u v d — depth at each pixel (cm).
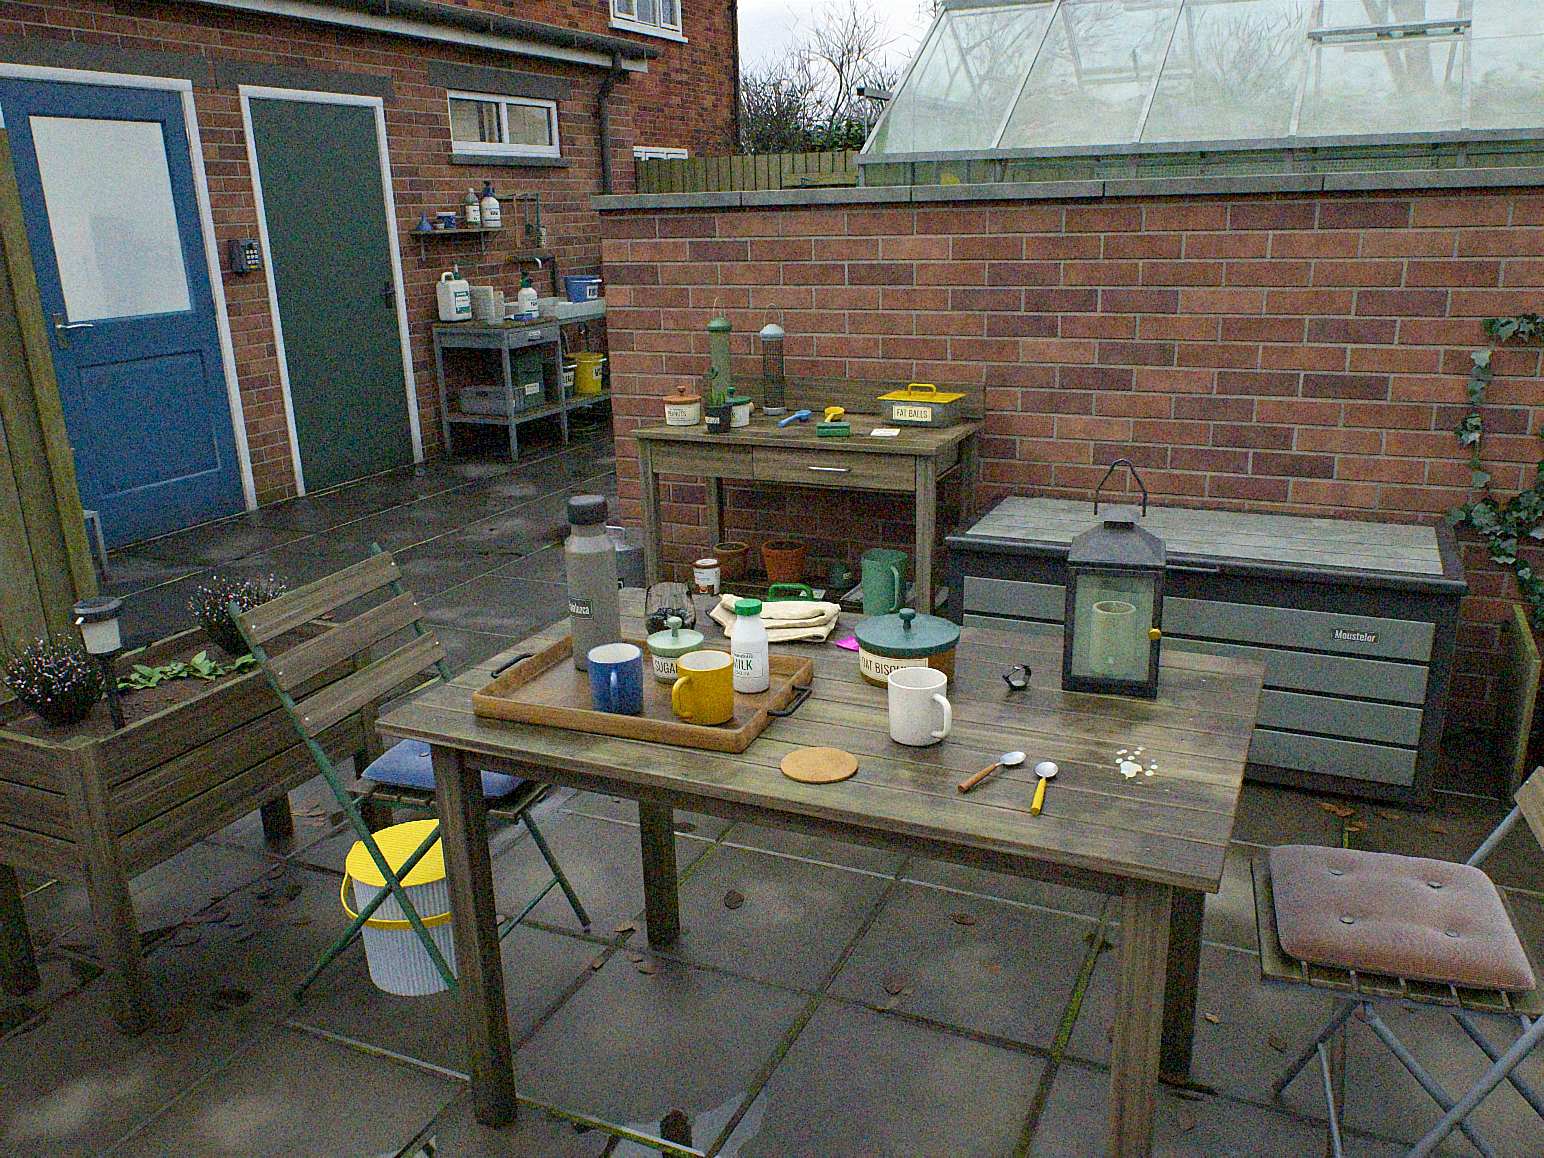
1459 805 302.9
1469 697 345.0
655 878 250.0
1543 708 326.6
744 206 393.1
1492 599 335.8
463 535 579.8
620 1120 205.8
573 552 192.1
